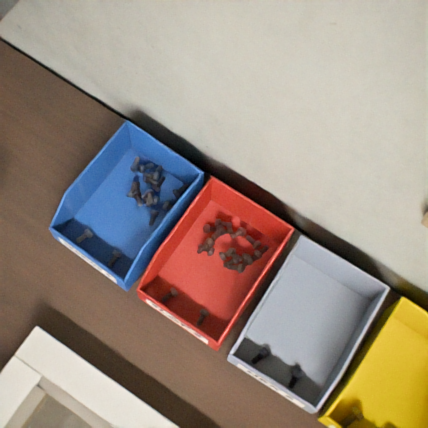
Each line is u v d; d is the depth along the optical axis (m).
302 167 0.620
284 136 0.592
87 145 0.758
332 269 0.693
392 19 0.396
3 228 0.727
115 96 0.747
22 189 0.741
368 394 0.681
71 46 0.706
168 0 0.522
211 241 0.709
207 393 0.680
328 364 0.689
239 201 0.691
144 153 0.746
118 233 0.726
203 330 0.696
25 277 0.711
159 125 0.741
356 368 0.638
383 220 0.611
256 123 0.603
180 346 0.693
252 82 0.548
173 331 0.698
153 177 0.727
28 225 0.729
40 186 0.743
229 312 0.703
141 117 0.752
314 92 0.507
